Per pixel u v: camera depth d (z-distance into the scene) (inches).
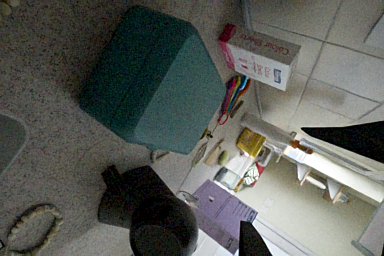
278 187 98.56
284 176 98.48
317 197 92.54
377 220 28.36
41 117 7.49
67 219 11.27
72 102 8.17
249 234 6.25
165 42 7.04
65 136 8.66
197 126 11.57
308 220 92.24
